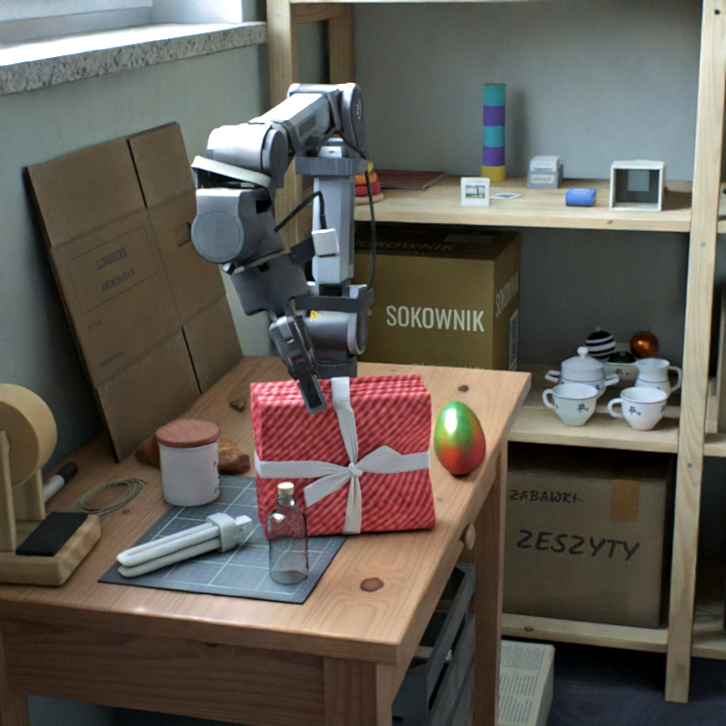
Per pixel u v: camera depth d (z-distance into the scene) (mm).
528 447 2635
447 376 2001
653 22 2583
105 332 1694
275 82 2358
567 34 2631
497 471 1985
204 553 1416
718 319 2720
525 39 2655
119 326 1731
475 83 2706
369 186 1721
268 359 2101
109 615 1307
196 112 2107
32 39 1904
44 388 1681
